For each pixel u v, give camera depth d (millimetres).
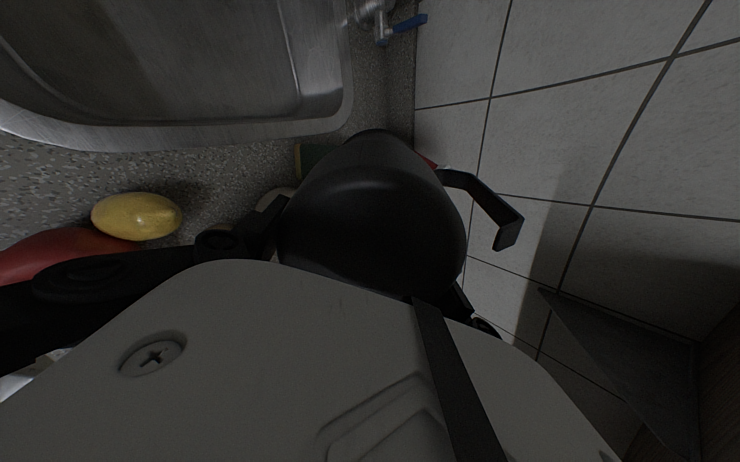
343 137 464
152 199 268
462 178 163
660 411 268
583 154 317
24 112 252
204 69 434
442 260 91
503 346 64
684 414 267
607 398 412
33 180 264
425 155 492
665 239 300
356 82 450
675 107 268
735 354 249
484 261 474
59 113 296
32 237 245
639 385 285
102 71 376
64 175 272
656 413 266
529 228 390
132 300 60
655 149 282
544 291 405
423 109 460
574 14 292
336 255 92
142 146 294
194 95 434
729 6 243
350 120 464
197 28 420
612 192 312
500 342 65
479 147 403
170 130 304
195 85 432
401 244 87
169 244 336
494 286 478
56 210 276
